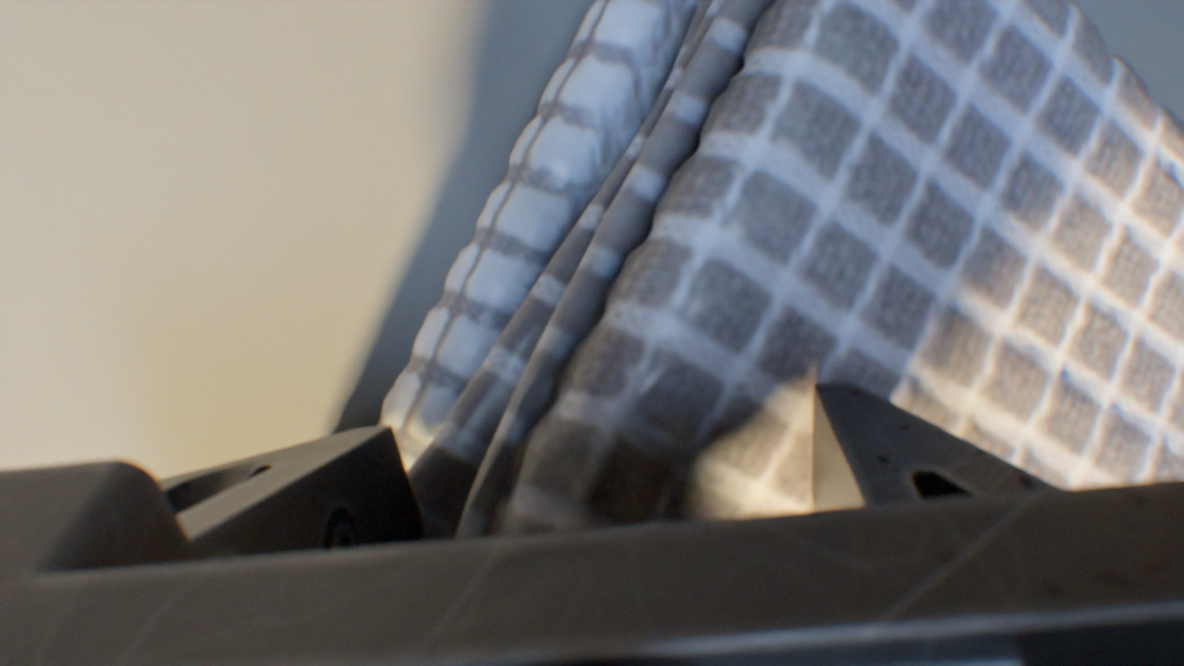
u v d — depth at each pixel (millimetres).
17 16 109
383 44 129
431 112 134
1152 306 116
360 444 83
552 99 123
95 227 116
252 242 125
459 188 137
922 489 77
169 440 123
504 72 138
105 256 117
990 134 103
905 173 99
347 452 79
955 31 100
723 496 96
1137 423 116
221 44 120
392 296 135
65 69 112
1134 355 116
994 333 107
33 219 113
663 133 102
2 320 113
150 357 121
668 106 104
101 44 113
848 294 98
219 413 126
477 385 106
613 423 89
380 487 88
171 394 123
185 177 120
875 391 100
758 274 92
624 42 121
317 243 129
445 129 135
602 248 99
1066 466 111
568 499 87
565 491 87
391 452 92
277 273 127
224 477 76
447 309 121
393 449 93
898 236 100
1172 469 118
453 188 137
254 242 125
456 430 105
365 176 130
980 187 104
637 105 124
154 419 122
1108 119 110
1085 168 110
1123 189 113
